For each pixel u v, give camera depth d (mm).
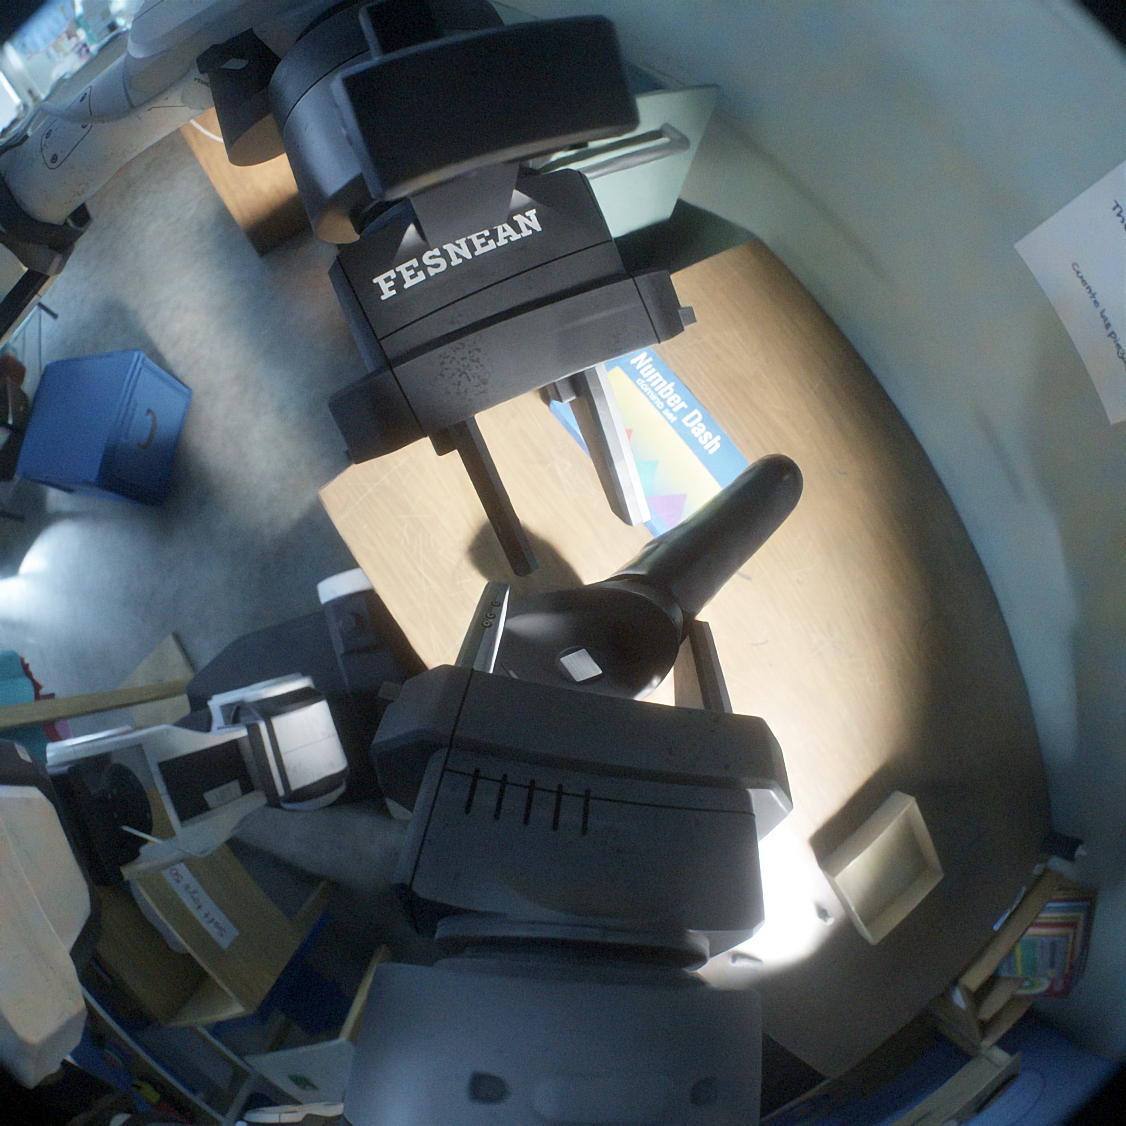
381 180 51
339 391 137
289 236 1328
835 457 572
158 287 1284
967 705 555
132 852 341
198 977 711
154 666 1141
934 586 568
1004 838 540
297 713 613
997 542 535
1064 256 224
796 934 500
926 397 534
